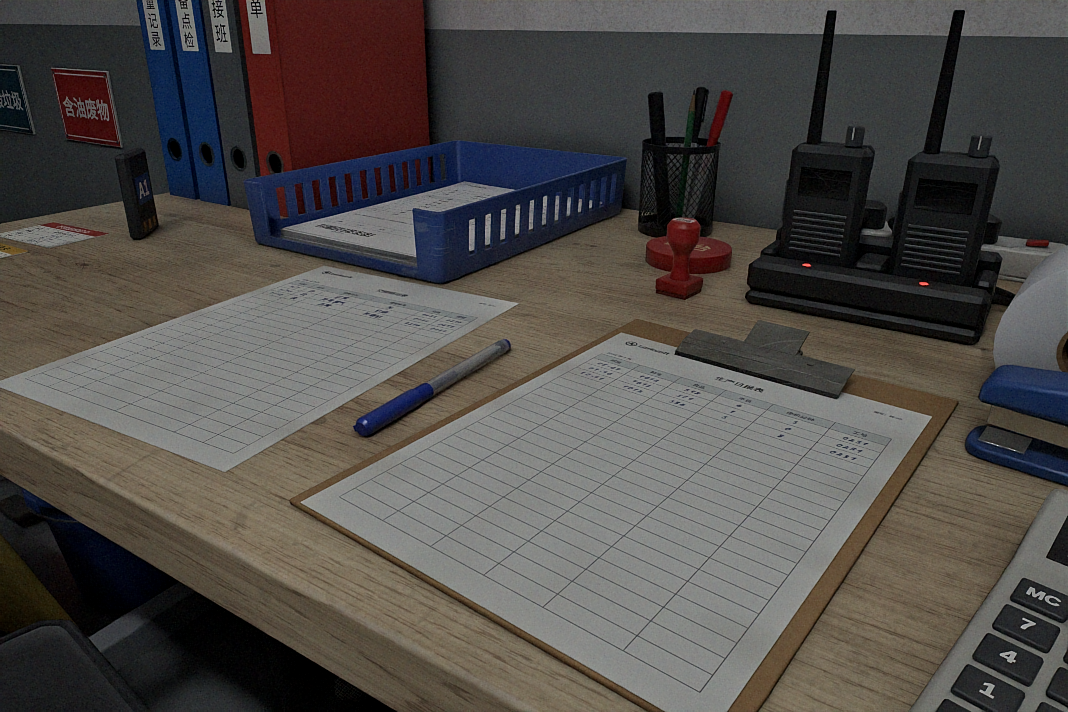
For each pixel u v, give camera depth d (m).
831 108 0.807
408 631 0.296
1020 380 0.396
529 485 0.383
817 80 0.593
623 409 0.458
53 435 0.434
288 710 1.114
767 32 0.818
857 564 0.334
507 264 0.740
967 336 0.556
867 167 0.587
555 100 0.979
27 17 1.570
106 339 0.564
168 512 0.367
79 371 0.511
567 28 0.939
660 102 0.826
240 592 0.348
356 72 0.931
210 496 0.379
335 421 0.450
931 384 0.499
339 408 0.465
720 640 0.288
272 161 0.922
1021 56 0.707
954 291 0.558
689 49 0.868
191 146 0.977
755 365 0.505
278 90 0.853
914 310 0.569
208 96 0.920
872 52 0.771
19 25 1.595
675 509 0.365
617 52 0.915
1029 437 0.422
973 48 0.724
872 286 0.580
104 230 0.853
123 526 0.394
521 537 0.344
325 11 0.873
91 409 0.462
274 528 0.355
